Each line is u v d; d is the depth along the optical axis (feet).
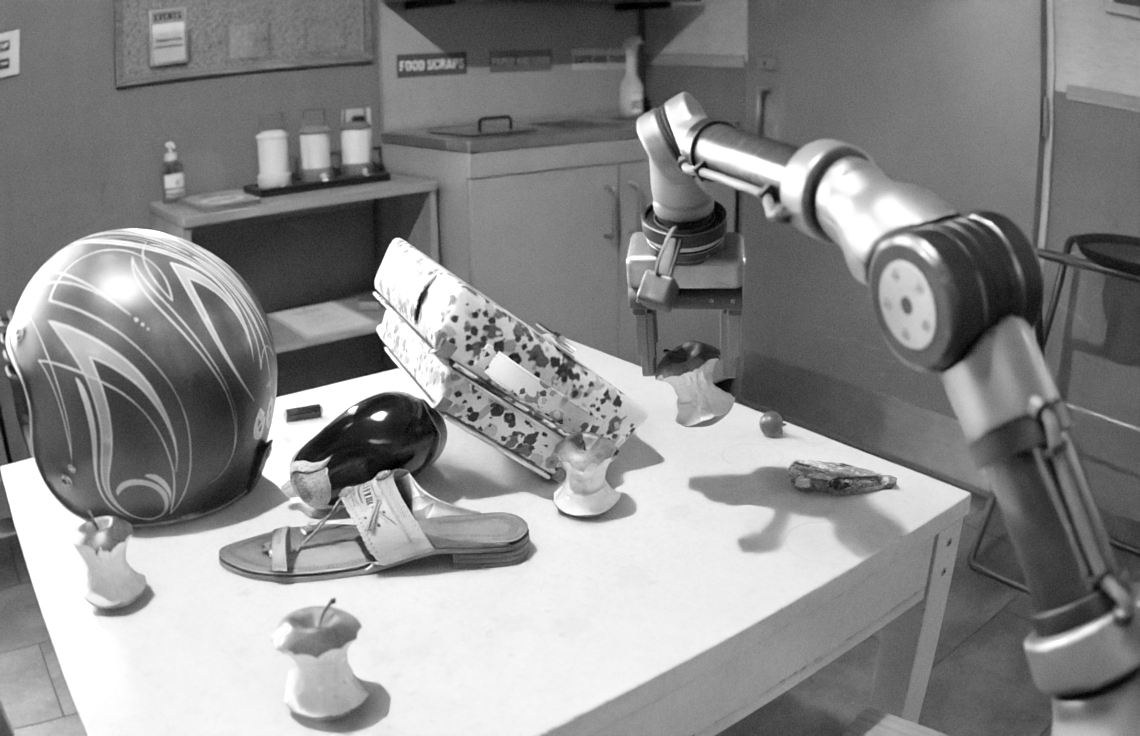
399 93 8.834
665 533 2.754
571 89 10.059
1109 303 6.917
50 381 2.501
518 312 8.453
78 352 2.476
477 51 9.232
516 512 2.889
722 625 2.300
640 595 2.441
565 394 2.964
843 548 2.638
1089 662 1.301
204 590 2.428
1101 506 7.280
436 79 9.037
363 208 9.009
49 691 5.429
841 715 5.463
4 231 6.878
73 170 7.155
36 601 6.468
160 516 2.736
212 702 1.975
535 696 2.047
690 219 2.454
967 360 1.475
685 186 2.394
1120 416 7.007
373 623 2.315
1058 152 7.006
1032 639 1.439
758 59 9.125
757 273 9.812
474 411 2.864
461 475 3.137
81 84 6.988
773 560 2.591
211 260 2.824
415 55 8.824
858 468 3.050
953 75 7.464
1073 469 1.407
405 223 8.573
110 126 7.264
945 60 7.488
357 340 9.333
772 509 2.880
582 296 8.862
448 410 2.836
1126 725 1.268
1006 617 6.316
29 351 2.531
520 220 8.216
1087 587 1.354
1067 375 7.374
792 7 8.652
